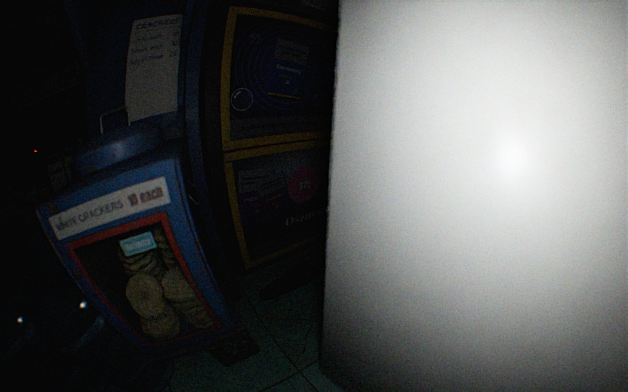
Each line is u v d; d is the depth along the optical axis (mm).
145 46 186
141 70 210
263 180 588
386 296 149
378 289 154
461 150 84
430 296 118
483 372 86
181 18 207
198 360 346
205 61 348
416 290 126
